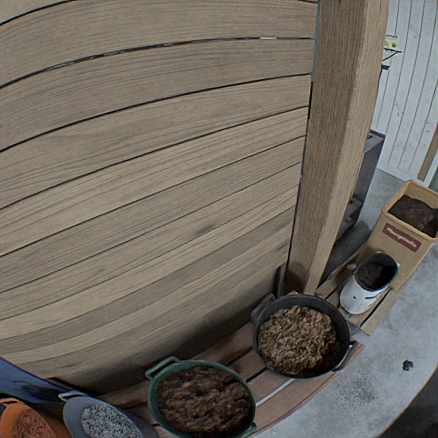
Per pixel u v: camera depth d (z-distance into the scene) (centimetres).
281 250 95.7
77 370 44.7
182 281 62.7
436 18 177.6
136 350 62.2
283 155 68.0
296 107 62.7
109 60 29.8
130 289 50.5
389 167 281.7
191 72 39.9
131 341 58.5
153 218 47.5
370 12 48.1
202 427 38.6
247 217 69.6
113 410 37.1
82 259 38.6
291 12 47.6
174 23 33.7
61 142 29.5
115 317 50.2
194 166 49.3
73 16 23.1
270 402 59.3
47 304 34.4
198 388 52.2
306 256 99.6
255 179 64.4
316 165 77.3
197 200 53.9
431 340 108.0
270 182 69.5
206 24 37.3
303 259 102.2
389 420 62.3
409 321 124.9
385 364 100.6
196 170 50.1
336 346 69.9
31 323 30.6
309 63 58.6
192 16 35.0
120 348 56.2
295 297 83.2
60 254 34.7
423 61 207.1
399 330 120.4
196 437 33.9
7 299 25.3
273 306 81.1
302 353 67.6
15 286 27.3
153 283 55.3
